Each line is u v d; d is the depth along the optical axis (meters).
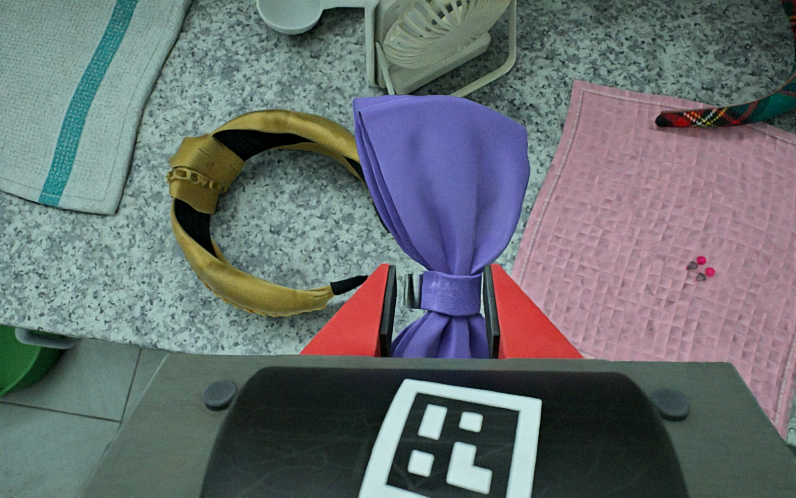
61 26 0.459
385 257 0.383
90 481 0.077
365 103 0.148
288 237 0.393
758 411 0.084
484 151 0.163
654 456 0.057
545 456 0.058
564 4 0.429
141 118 0.432
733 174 0.378
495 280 0.150
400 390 0.067
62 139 0.426
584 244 0.373
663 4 0.421
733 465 0.076
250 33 0.446
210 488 0.058
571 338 0.356
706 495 0.072
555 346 0.125
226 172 0.393
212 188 0.385
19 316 0.394
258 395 0.067
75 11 0.462
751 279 0.357
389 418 0.062
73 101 0.437
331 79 0.427
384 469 0.058
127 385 1.290
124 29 0.452
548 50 0.418
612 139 0.393
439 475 0.057
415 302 0.161
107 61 0.445
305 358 0.098
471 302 0.157
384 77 0.366
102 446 1.255
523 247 0.375
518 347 0.125
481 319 0.161
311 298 0.342
